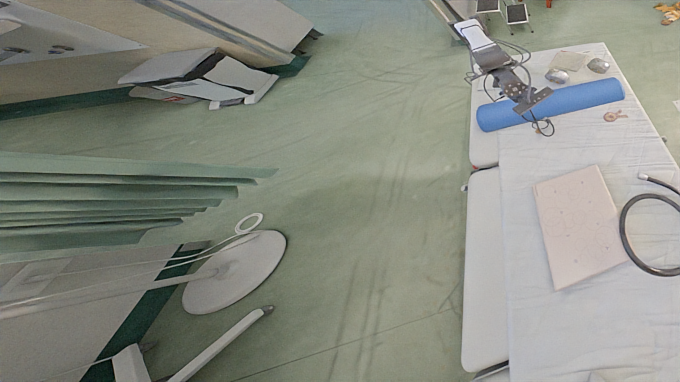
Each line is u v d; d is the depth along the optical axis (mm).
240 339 913
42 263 786
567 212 670
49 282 787
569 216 663
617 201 716
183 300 968
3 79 1468
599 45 1257
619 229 630
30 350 739
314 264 1074
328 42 2245
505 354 504
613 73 1107
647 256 622
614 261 592
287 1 2809
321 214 1217
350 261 1082
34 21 1246
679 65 2023
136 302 921
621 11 2656
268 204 1250
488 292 572
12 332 724
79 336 810
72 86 1619
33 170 650
